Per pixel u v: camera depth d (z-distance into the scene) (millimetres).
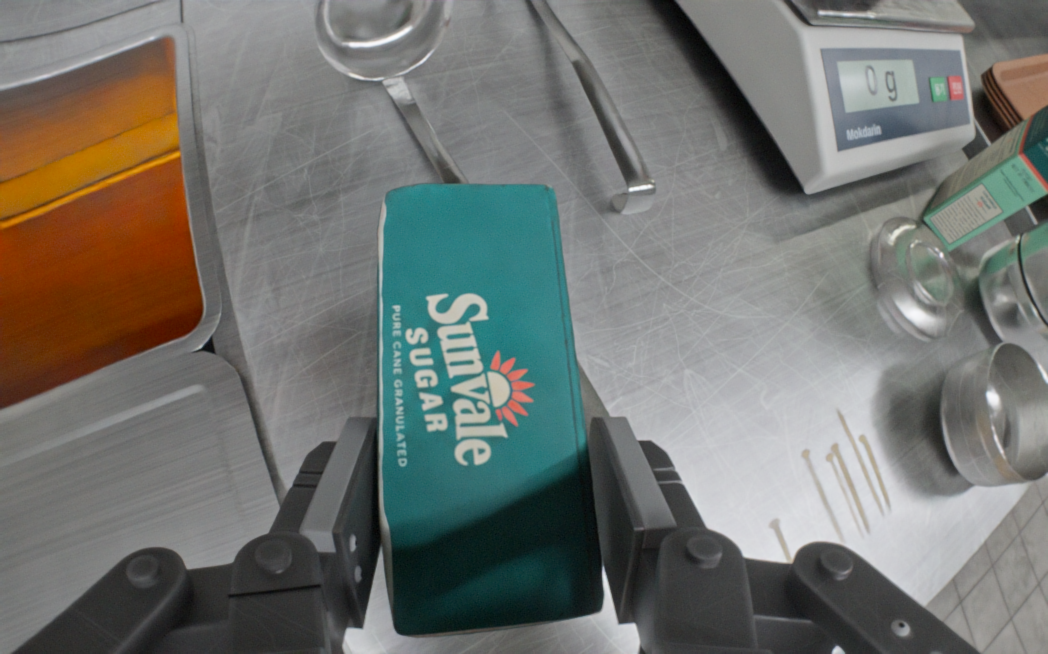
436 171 314
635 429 289
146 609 52
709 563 67
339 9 297
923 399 341
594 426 108
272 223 282
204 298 256
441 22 319
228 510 226
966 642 50
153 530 213
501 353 103
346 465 88
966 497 325
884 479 313
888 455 320
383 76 324
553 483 97
